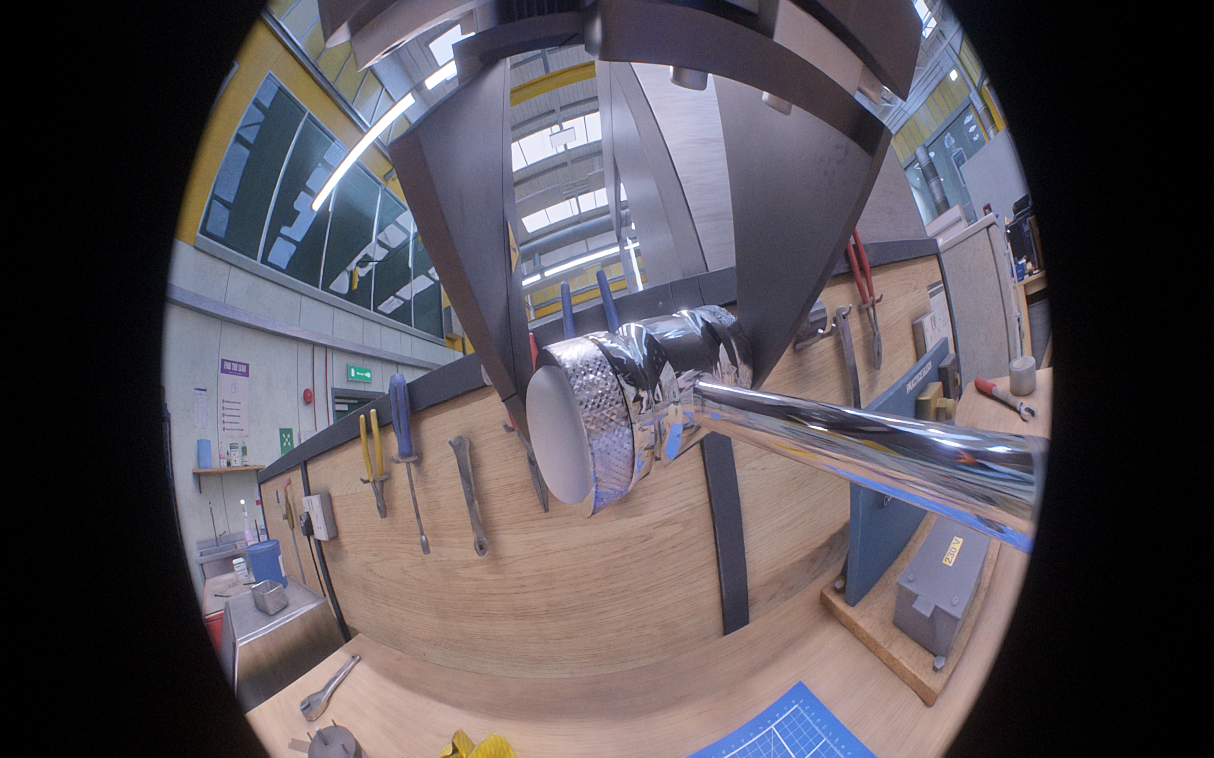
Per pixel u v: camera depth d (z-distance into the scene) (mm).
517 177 8464
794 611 227
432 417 343
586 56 5077
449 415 342
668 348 61
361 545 338
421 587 327
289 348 1380
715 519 303
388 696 168
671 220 357
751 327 79
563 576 318
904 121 3708
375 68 2223
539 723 190
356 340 2595
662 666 247
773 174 54
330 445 346
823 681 120
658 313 323
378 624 325
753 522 308
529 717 198
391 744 98
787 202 52
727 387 53
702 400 58
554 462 50
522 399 63
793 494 307
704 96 369
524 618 316
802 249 50
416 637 320
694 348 64
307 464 362
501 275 53
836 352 315
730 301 320
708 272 323
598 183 5959
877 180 339
